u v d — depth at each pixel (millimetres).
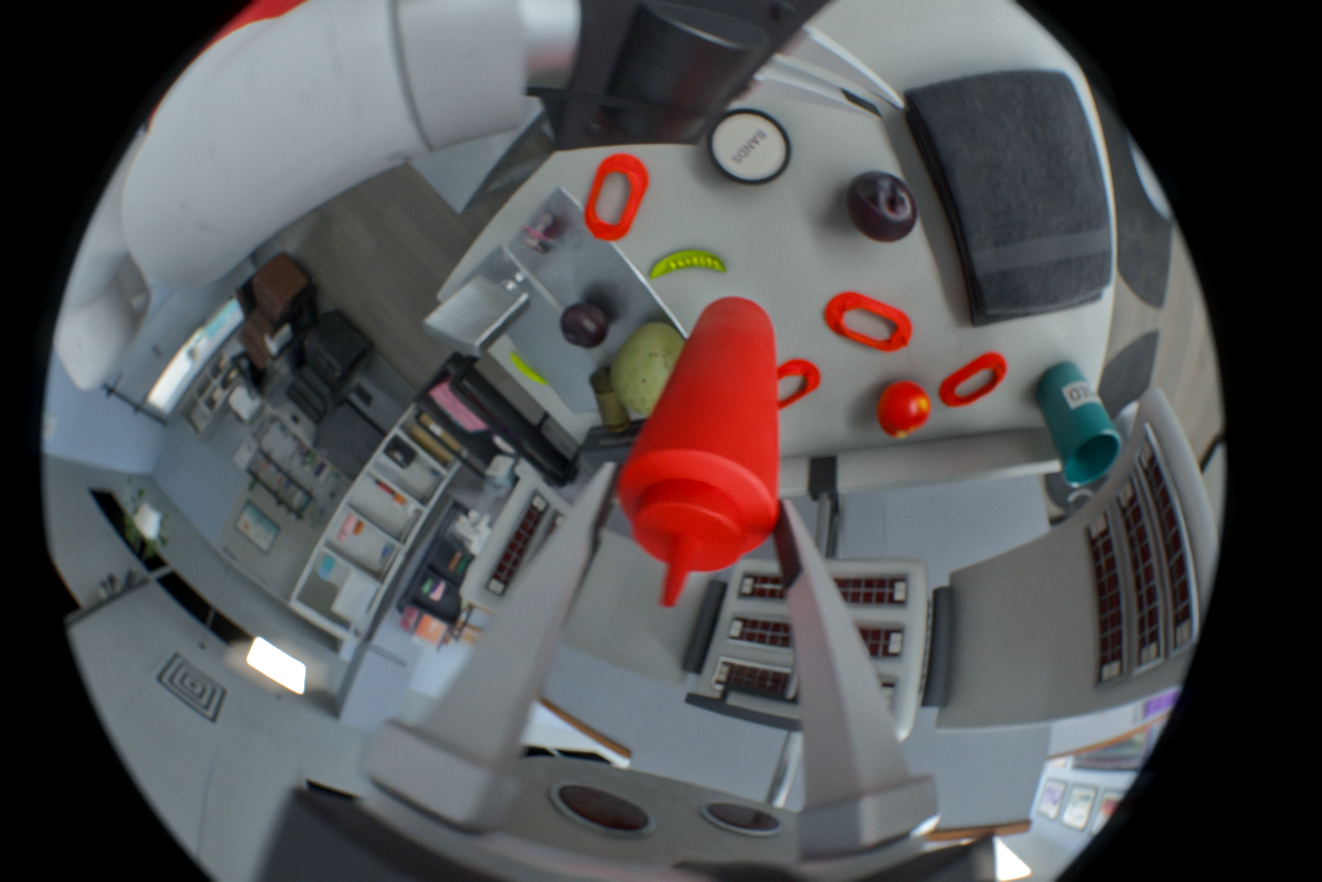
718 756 551
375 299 1753
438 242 1262
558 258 353
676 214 271
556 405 601
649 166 237
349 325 1940
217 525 2114
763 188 221
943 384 276
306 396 2025
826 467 427
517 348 510
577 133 85
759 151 178
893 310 250
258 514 2673
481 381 596
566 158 247
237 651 1179
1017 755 156
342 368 1906
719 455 93
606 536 571
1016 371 207
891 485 359
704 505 92
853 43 78
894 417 288
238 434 2488
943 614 267
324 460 3293
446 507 2698
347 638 1721
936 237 175
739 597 450
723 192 237
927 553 554
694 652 450
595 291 378
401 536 2477
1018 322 173
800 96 81
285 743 872
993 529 460
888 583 331
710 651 430
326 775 922
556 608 62
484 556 427
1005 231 111
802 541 91
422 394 677
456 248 1273
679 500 94
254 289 1319
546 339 473
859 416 373
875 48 72
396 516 2466
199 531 1846
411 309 1733
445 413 782
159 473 1315
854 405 364
